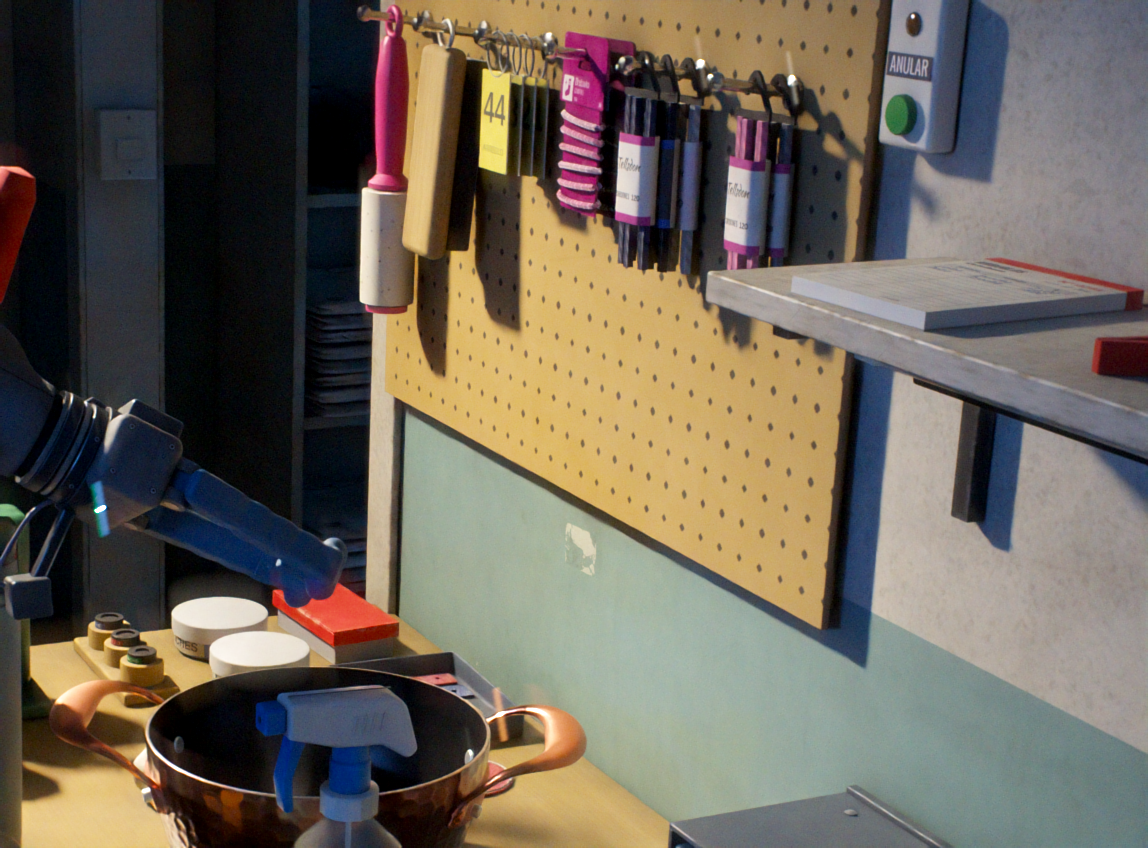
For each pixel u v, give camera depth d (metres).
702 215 1.532
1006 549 1.303
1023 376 1.019
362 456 3.557
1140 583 1.208
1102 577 1.234
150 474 1.310
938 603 1.365
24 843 1.604
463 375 1.895
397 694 1.637
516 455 1.819
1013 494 1.293
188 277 3.355
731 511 1.532
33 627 3.354
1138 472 1.202
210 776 1.614
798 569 1.465
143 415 1.351
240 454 3.339
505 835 1.643
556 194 1.718
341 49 3.356
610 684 1.747
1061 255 1.240
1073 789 1.272
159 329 3.005
